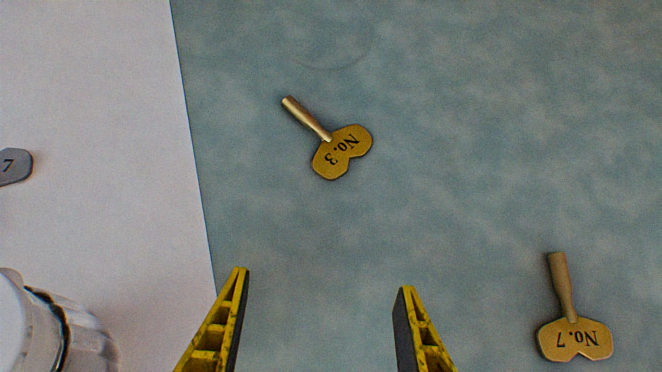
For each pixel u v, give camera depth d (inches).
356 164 10.65
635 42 12.95
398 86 11.56
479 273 10.00
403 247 10.04
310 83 11.32
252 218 9.92
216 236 9.69
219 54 11.34
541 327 9.52
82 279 9.07
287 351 9.01
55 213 9.49
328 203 10.22
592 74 12.36
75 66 10.77
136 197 9.79
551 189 10.95
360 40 11.96
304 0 12.24
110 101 10.54
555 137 11.50
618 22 13.16
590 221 10.75
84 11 11.36
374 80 11.55
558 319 9.61
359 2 12.42
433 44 12.16
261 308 9.26
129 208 9.69
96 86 10.64
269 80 11.22
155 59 11.07
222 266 9.48
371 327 9.35
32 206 9.49
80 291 8.99
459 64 12.01
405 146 10.95
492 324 9.63
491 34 12.50
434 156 10.94
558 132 11.56
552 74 12.22
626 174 11.32
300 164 10.50
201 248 9.54
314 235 9.92
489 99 11.71
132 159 10.09
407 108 11.35
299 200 10.18
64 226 9.41
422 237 10.17
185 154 10.26
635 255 10.55
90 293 9.00
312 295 9.46
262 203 10.06
